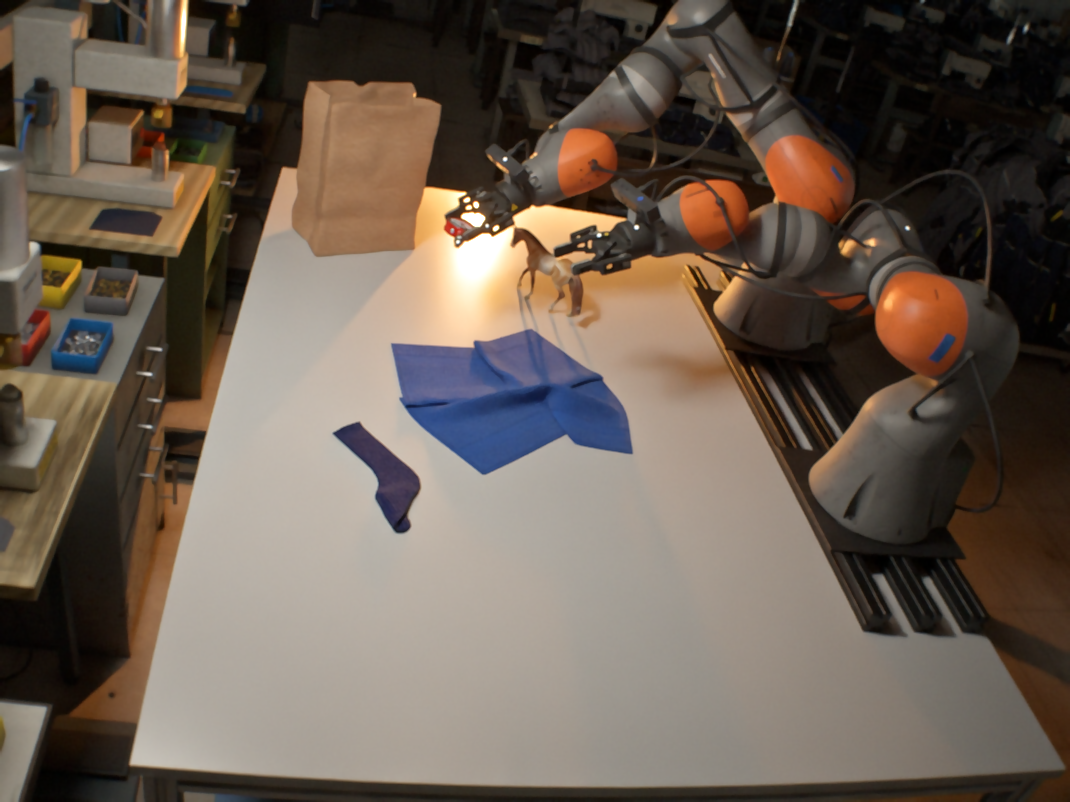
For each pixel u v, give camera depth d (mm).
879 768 1222
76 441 1445
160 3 1931
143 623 2147
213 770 1010
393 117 1982
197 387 2886
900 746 1263
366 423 1618
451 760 1100
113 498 1793
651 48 1892
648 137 3719
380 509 1445
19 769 1021
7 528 1259
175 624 1168
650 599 1413
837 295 1709
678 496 1645
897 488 1551
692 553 1524
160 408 1977
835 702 1311
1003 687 1405
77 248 2572
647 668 1294
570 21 3663
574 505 1561
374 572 1332
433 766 1087
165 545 2371
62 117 2023
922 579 1596
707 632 1379
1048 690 2638
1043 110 7731
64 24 1909
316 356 1754
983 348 1412
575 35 3629
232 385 1620
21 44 1916
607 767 1140
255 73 3197
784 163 1908
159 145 2142
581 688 1239
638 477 1665
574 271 1649
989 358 1422
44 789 1706
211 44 3124
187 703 1075
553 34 3705
